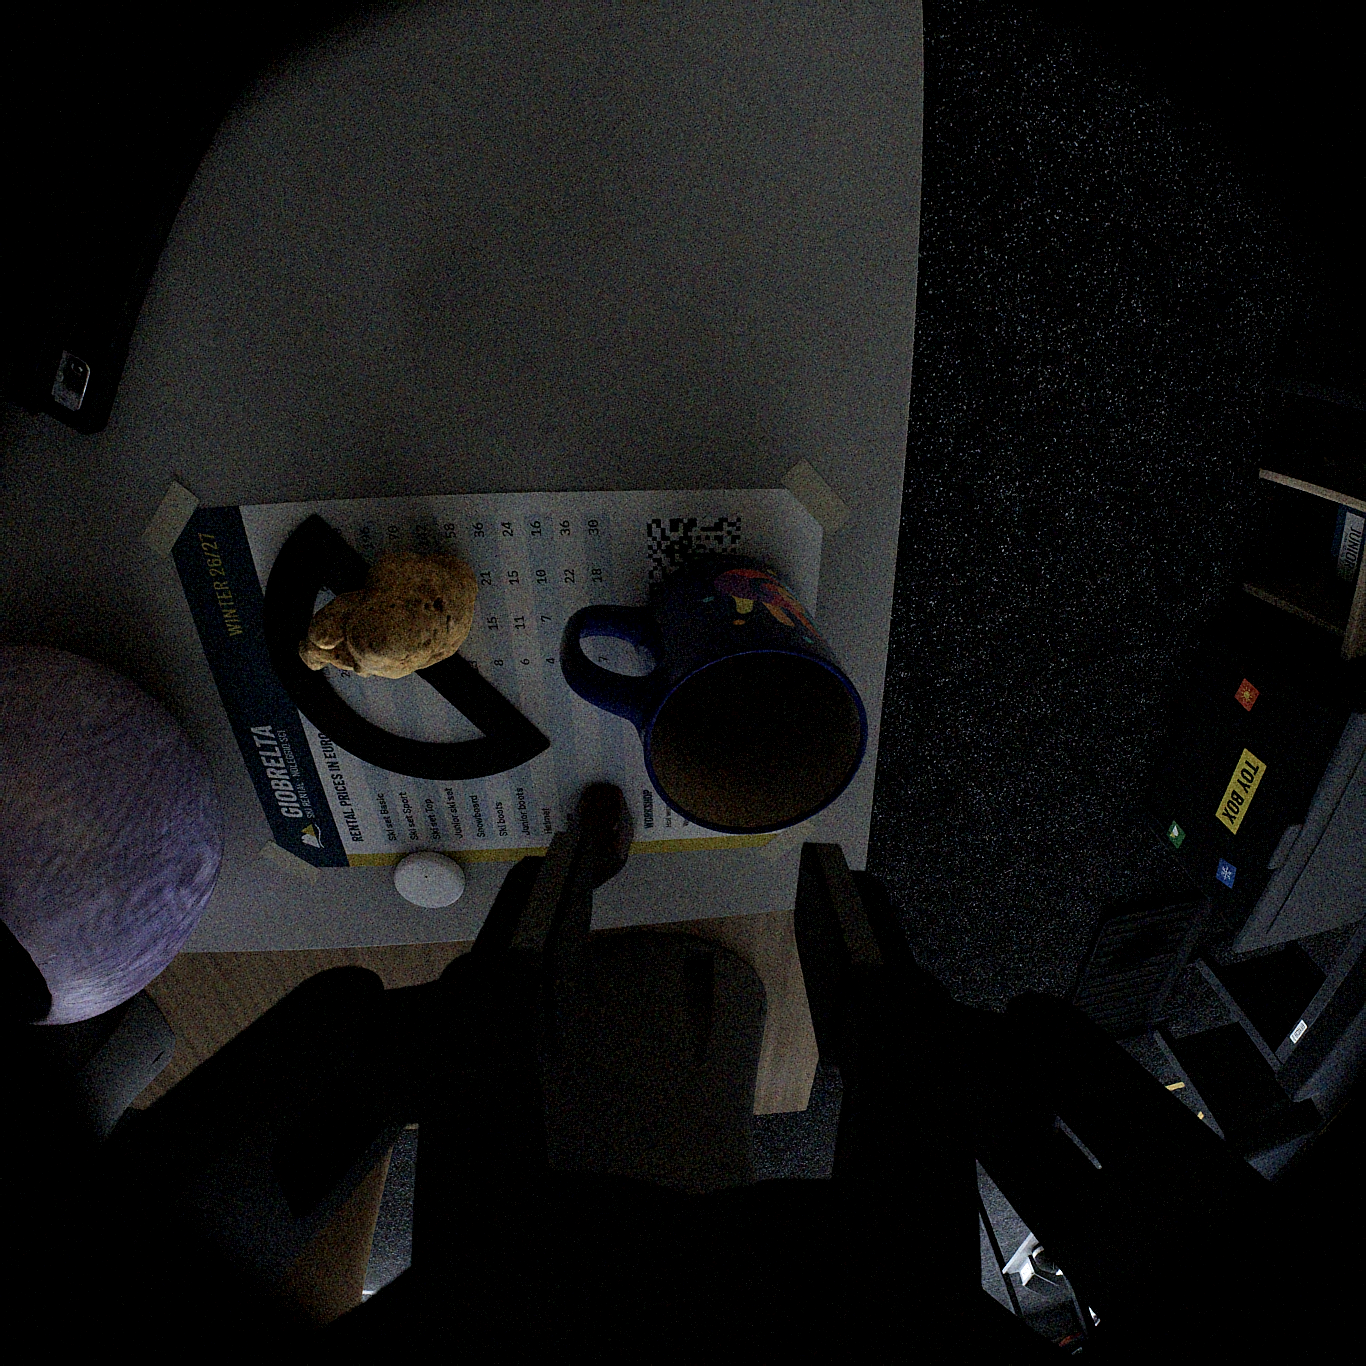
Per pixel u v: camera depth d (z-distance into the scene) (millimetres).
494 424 270
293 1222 67
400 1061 80
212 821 292
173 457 260
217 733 324
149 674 305
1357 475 974
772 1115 1919
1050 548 1122
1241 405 1024
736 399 274
